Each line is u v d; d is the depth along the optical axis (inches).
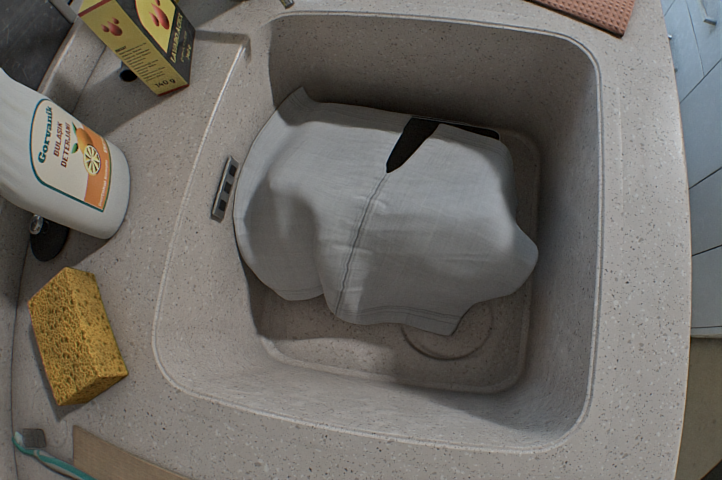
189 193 11.17
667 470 9.31
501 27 13.16
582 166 13.21
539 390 13.41
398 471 9.25
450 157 15.30
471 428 10.91
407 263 13.69
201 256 12.06
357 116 16.62
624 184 11.61
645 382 10.03
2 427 7.66
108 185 9.84
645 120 12.28
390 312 16.28
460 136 16.42
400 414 11.49
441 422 11.20
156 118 11.84
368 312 15.67
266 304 16.67
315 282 15.08
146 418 9.17
